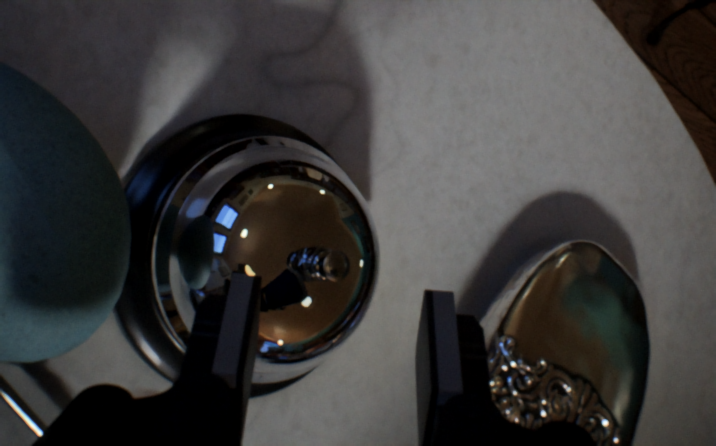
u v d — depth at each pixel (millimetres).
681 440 408
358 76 344
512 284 351
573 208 388
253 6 326
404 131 351
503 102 376
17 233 222
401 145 350
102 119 295
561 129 389
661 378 405
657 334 406
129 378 291
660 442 401
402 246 346
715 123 1562
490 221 367
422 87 357
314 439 320
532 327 339
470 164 365
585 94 398
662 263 411
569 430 201
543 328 341
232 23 321
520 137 378
